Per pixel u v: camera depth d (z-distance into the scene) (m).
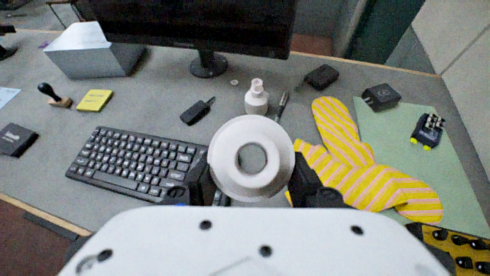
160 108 0.478
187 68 0.562
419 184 0.337
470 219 0.301
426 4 0.622
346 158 0.372
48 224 0.386
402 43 0.742
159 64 0.582
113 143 0.397
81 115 0.480
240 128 0.112
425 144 0.379
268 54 0.378
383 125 0.419
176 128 0.441
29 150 0.426
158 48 0.634
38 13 3.292
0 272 1.045
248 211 0.059
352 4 1.602
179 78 0.539
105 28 0.428
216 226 0.053
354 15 1.526
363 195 0.331
